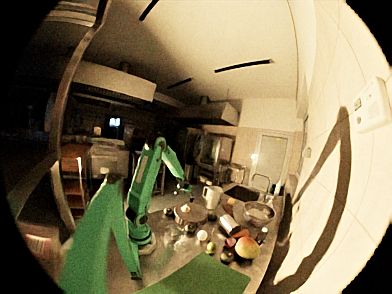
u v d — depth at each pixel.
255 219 0.646
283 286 0.127
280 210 0.915
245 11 0.690
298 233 0.347
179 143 4.403
